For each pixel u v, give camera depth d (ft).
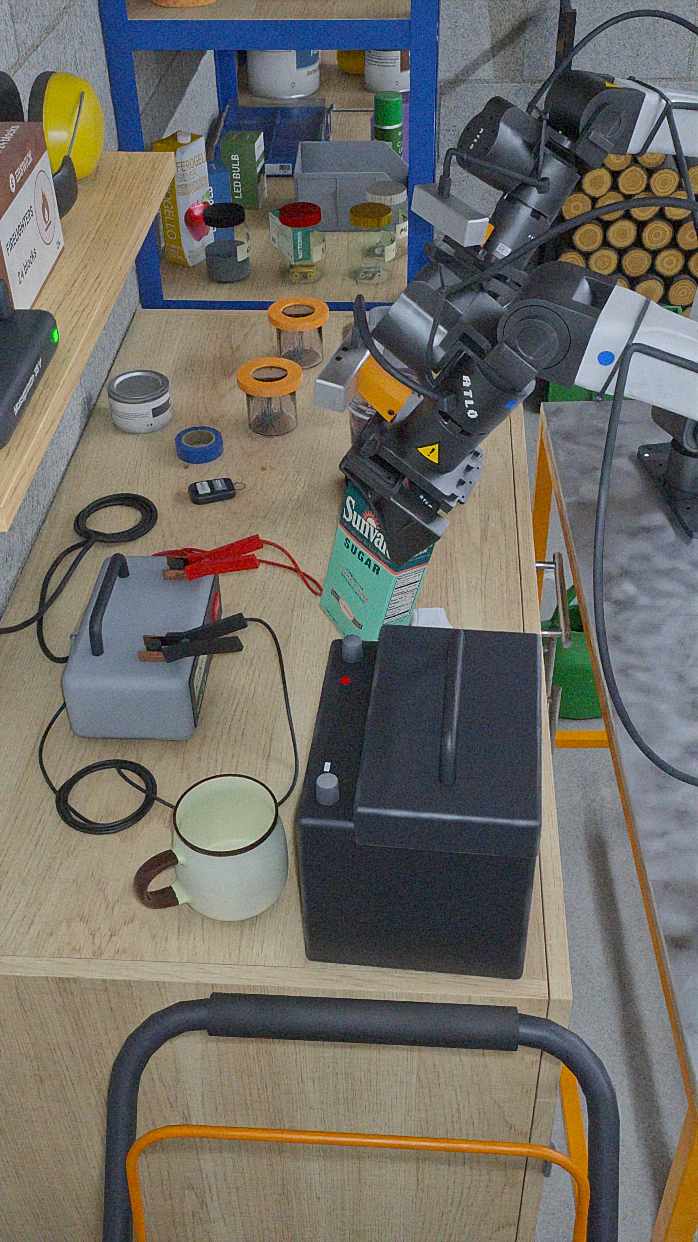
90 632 3.779
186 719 3.817
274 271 6.590
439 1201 3.909
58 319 2.850
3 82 3.397
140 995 3.292
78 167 3.387
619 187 10.886
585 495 5.151
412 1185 3.855
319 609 4.405
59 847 3.594
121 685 3.738
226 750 3.878
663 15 4.086
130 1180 2.783
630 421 5.594
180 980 3.242
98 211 3.337
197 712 3.892
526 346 2.840
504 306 4.084
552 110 3.933
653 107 3.885
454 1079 3.451
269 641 4.276
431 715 3.090
